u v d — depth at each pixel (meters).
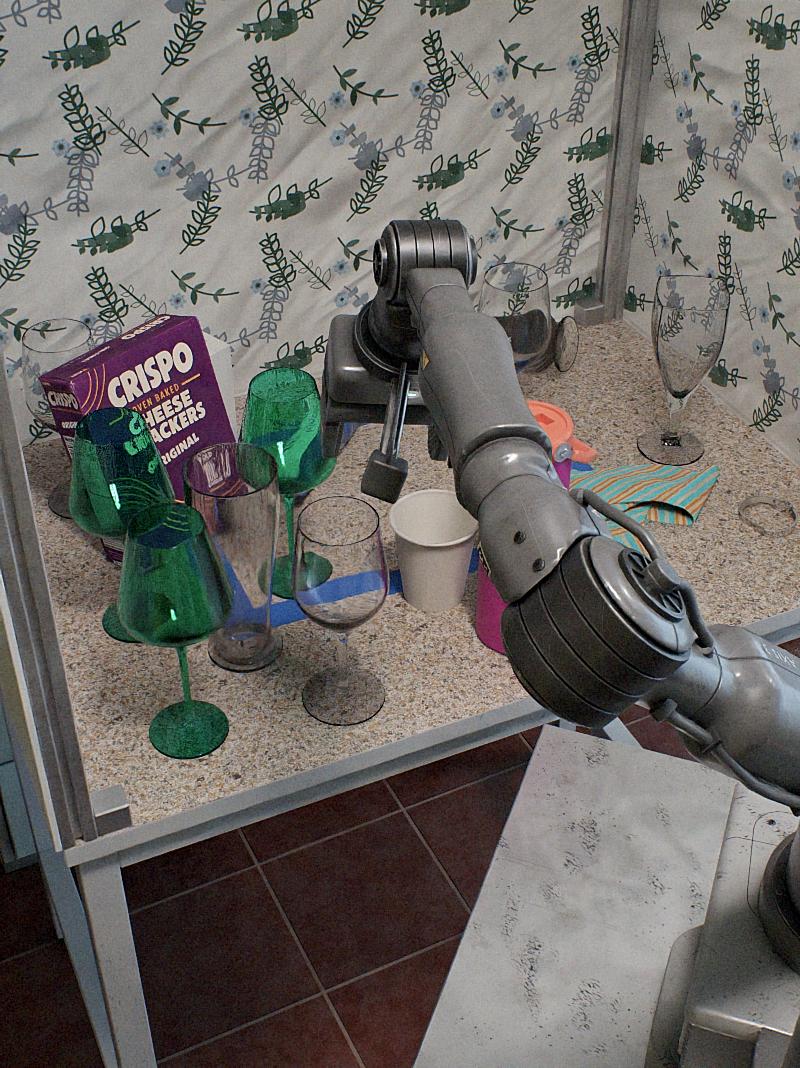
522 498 0.649
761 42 1.456
